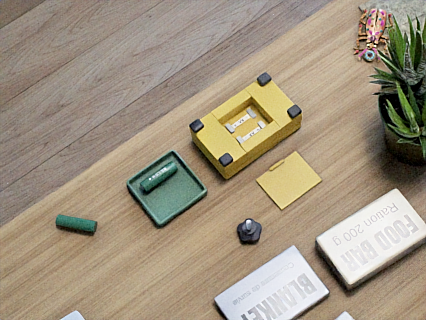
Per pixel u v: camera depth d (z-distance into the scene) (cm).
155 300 102.8
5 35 214.3
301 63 115.5
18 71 209.4
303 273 101.6
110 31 212.5
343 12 118.6
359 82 113.6
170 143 111.8
